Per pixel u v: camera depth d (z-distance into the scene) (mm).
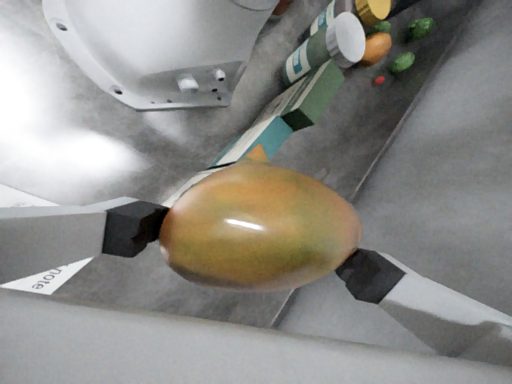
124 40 157
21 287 200
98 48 168
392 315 52
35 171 191
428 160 318
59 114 192
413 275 51
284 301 305
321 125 403
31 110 182
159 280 281
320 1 338
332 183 413
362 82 449
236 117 296
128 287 260
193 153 272
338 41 231
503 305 173
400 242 266
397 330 211
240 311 356
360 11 258
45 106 186
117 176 229
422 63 473
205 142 278
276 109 250
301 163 393
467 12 482
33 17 172
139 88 204
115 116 217
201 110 266
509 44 357
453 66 424
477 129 295
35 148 188
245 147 189
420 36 499
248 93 299
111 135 218
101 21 150
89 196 218
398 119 399
